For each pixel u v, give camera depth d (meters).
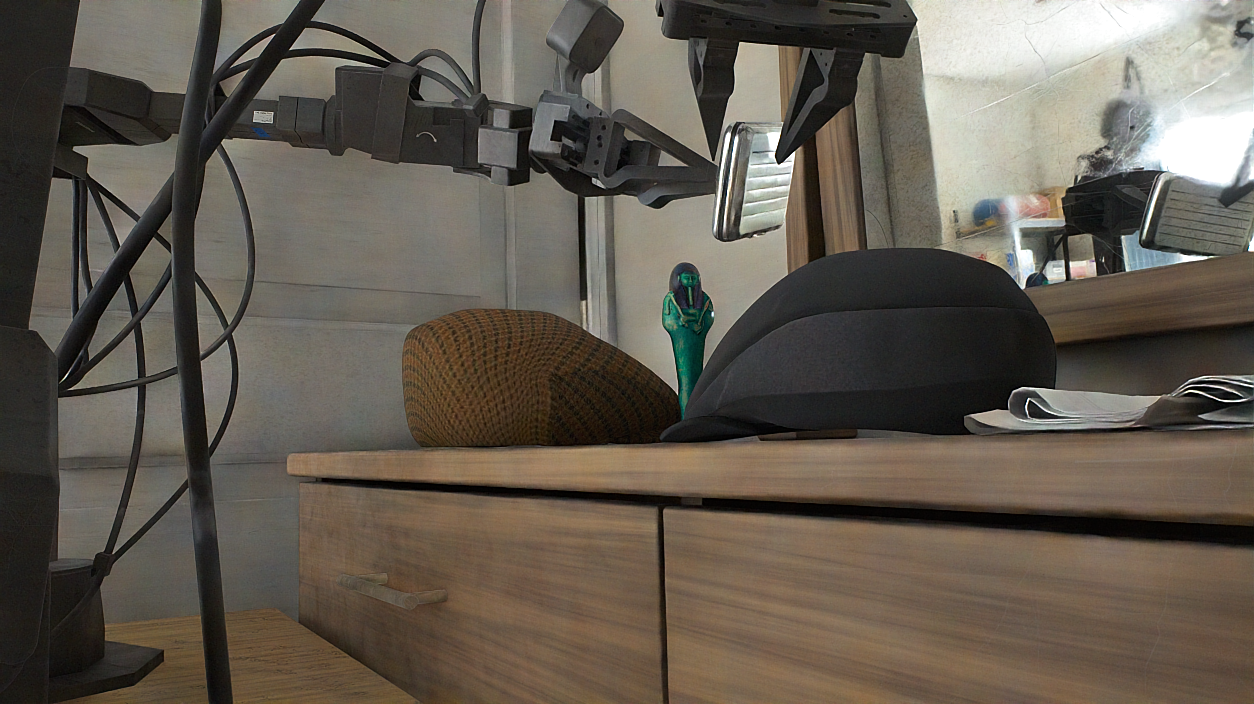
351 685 0.699
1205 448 0.273
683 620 0.489
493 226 1.490
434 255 1.423
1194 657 0.284
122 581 1.161
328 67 1.358
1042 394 0.452
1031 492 0.318
